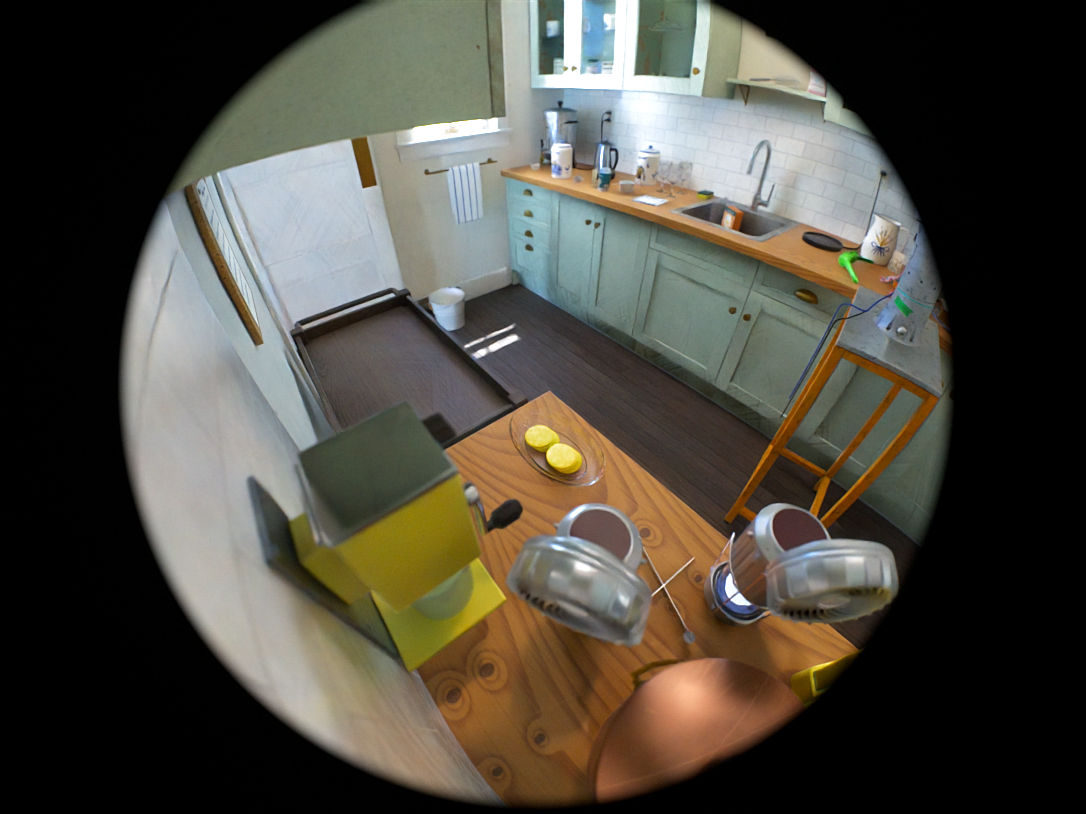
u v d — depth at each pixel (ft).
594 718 1.251
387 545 0.773
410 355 3.561
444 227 8.247
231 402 0.895
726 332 5.688
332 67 0.852
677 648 1.427
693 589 1.608
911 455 4.020
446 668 1.389
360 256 6.864
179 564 0.343
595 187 6.894
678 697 0.871
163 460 0.424
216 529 0.493
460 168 7.474
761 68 4.887
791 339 4.902
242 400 1.016
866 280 4.049
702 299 5.815
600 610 0.759
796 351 4.911
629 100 7.007
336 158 5.696
